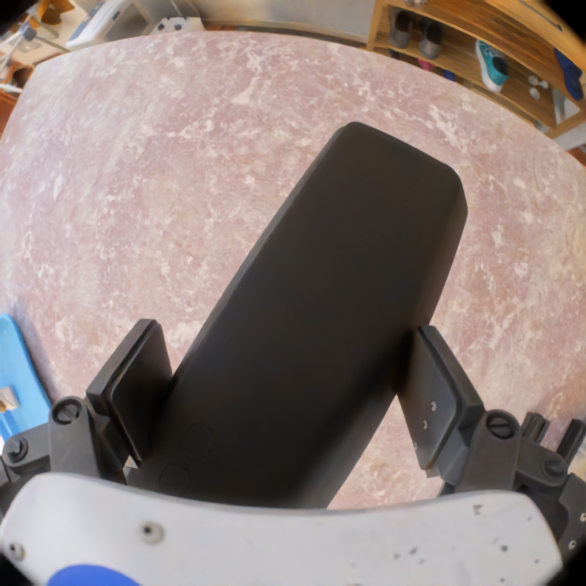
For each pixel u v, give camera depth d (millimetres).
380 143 106
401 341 92
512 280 272
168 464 78
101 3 624
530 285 270
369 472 300
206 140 288
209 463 78
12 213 318
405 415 96
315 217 98
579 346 267
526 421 272
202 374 86
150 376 87
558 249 263
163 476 77
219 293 298
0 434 335
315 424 81
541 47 463
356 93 272
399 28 694
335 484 88
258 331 88
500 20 472
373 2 745
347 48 267
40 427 56
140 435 77
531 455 50
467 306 279
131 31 802
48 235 313
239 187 289
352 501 305
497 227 270
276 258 94
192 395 84
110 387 66
